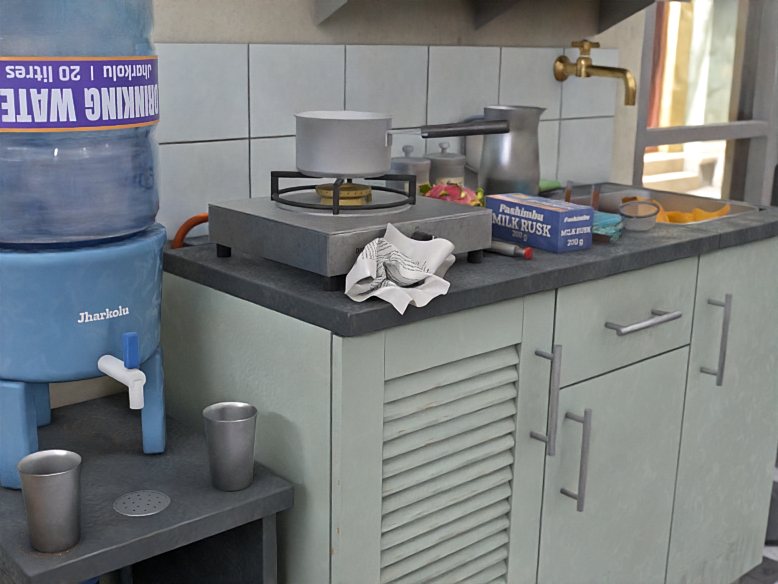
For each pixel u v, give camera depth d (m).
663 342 1.683
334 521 1.257
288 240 1.298
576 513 1.609
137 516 1.153
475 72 1.930
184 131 1.529
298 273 1.356
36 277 1.131
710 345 1.795
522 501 1.501
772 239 1.876
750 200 2.852
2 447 1.196
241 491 1.223
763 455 2.043
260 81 1.603
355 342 1.203
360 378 1.221
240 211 1.372
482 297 1.321
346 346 1.195
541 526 1.550
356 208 1.342
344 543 1.261
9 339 1.156
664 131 2.431
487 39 1.943
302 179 1.700
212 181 1.581
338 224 1.288
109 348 1.197
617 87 2.257
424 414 1.325
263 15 1.589
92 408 1.480
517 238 1.584
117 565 1.091
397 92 1.805
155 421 1.310
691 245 1.652
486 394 1.405
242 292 1.329
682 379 1.752
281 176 1.431
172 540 1.135
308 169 1.378
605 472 1.642
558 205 1.553
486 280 1.339
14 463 1.198
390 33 1.774
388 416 1.272
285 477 1.322
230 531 1.340
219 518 1.174
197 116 1.539
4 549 1.071
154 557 1.530
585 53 2.040
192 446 1.353
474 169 1.935
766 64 2.751
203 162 1.563
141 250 1.197
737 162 4.598
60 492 1.048
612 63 2.216
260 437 1.353
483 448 1.422
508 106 1.934
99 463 1.292
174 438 1.378
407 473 1.327
